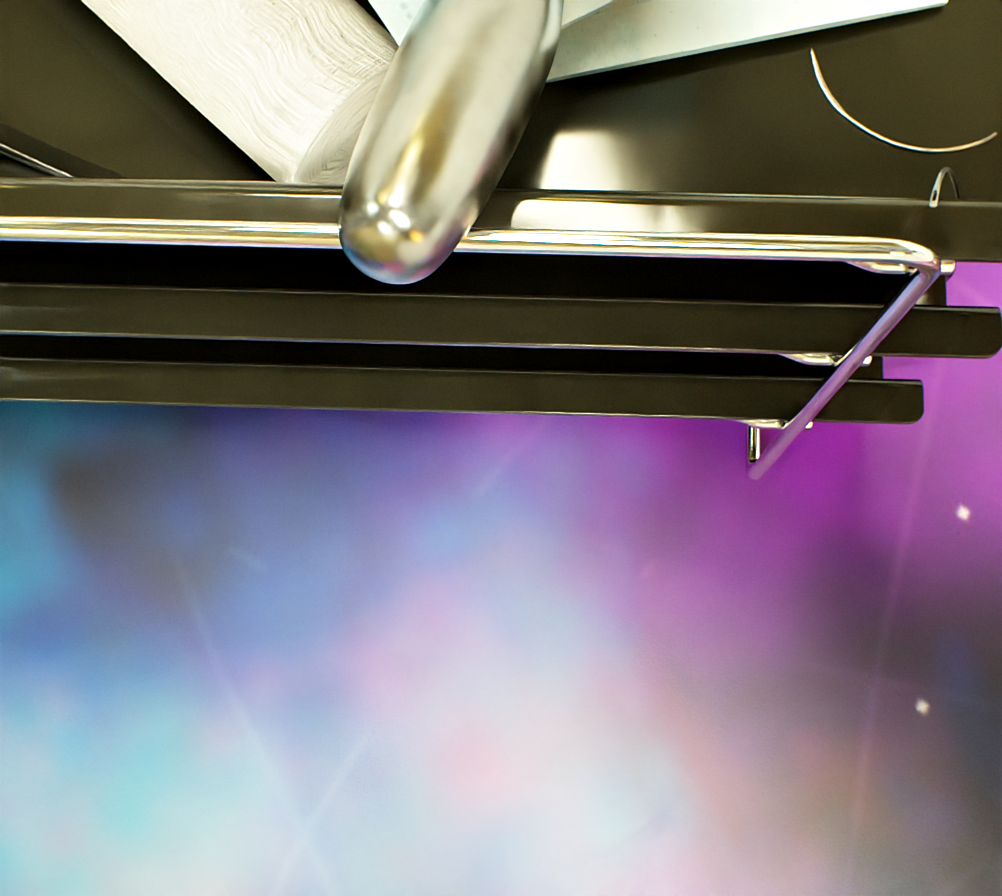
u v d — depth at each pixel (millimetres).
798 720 530
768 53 392
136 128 389
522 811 525
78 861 522
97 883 521
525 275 458
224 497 545
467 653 535
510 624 537
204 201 335
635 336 405
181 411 551
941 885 520
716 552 541
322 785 527
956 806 525
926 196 385
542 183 385
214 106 360
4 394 478
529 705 532
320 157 359
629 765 528
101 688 533
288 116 349
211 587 540
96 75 391
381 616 537
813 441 549
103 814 525
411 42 311
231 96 354
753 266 458
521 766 528
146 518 544
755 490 545
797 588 539
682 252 316
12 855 523
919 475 546
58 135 388
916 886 520
